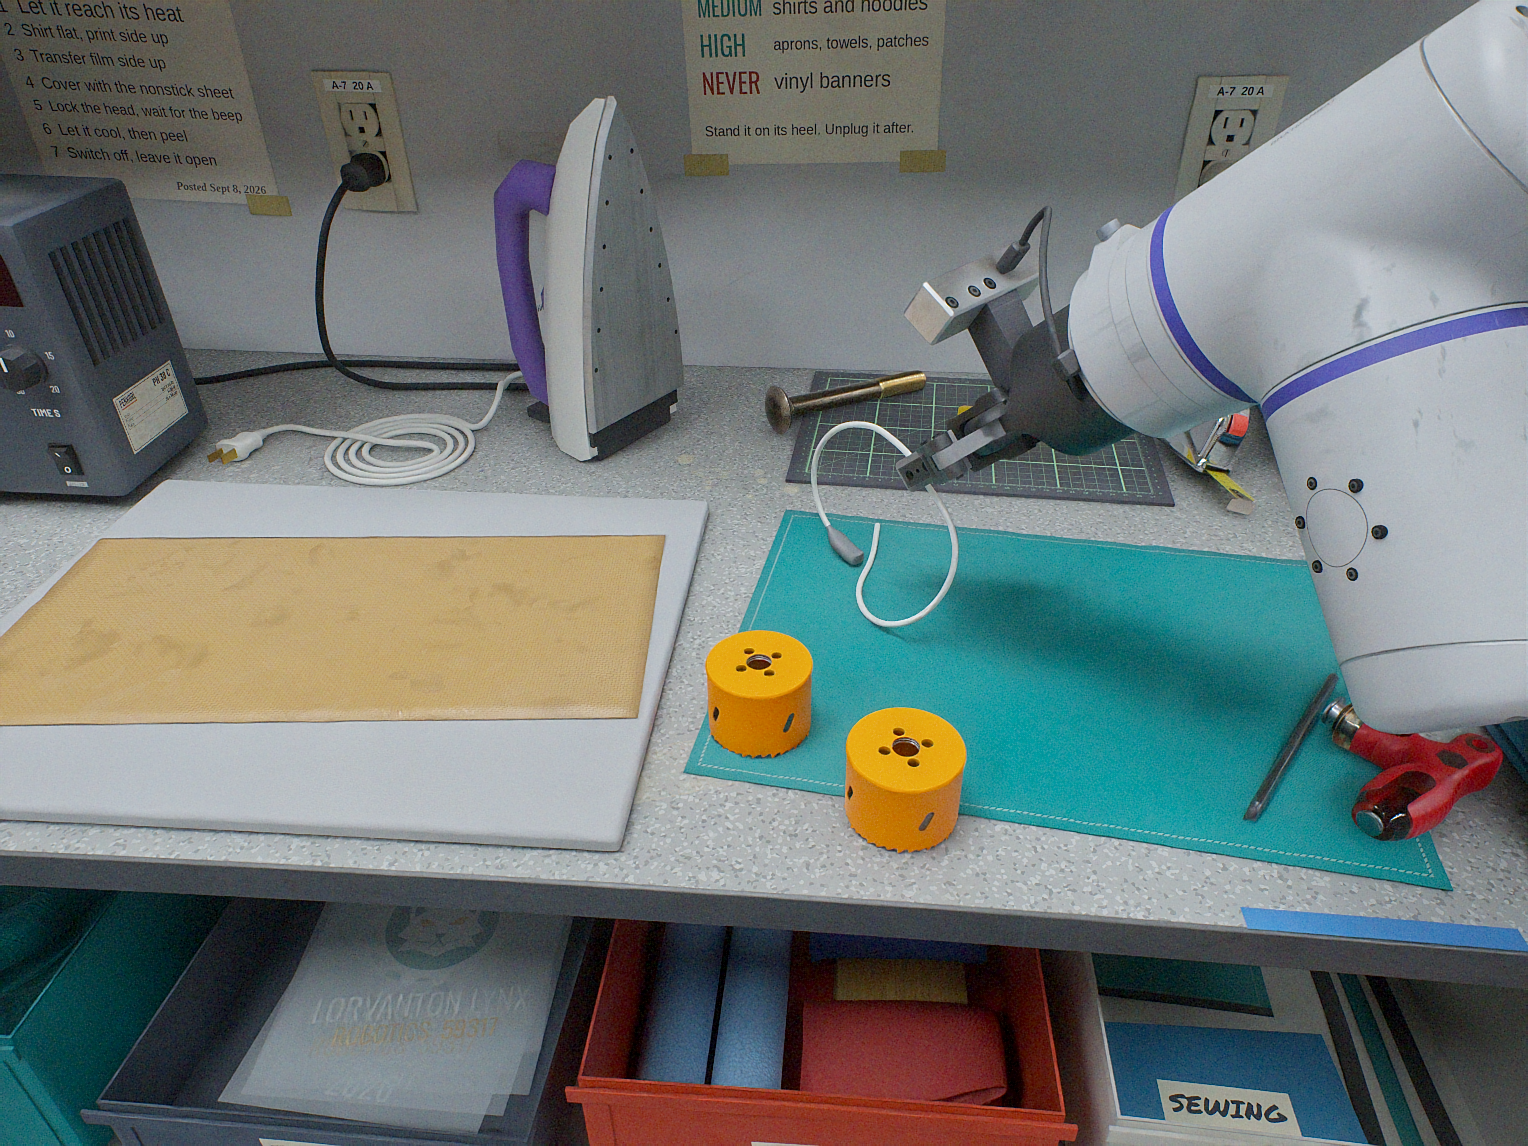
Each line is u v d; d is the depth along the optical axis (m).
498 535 0.765
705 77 0.907
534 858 0.532
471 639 0.661
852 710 0.621
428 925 1.154
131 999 0.994
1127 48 0.870
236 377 1.017
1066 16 0.861
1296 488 0.427
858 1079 0.958
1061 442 0.550
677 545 0.752
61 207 0.740
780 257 0.989
